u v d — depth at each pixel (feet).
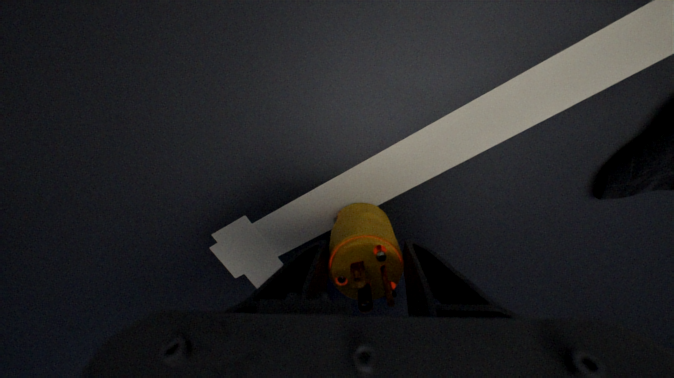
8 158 0.498
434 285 0.365
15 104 0.461
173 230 0.547
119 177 0.507
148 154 0.489
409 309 0.362
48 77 0.443
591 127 0.451
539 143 0.463
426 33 0.407
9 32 0.419
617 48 0.406
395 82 0.433
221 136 0.473
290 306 0.196
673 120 0.413
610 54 0.409
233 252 0.562
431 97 0.440
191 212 0.531
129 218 0.539
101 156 0.492
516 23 0.398
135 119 0.466
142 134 0.475
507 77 0.426
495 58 0.417
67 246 0.569
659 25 0.393
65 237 0.560
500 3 0.390
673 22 0.391
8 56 0.432
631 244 0.533
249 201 0.518
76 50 0.427
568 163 0.475
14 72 0.441
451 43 0.411
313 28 0.408
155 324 0.181
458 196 0.504
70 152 0.491
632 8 0.387
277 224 0.535
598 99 0.434
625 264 0.550
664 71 0.416
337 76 0.432
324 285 0.381
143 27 0.413
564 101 0.436
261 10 0.401
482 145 0.467
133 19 0.409
